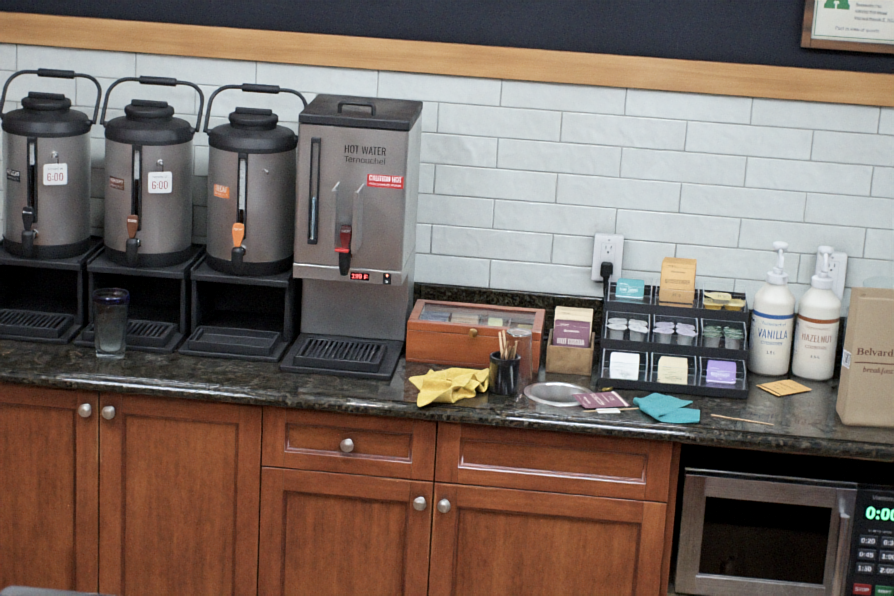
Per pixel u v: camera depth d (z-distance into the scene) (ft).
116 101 15.700
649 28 15.098
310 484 14.260
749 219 15.406
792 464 14.354
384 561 14.391
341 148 14.397
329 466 14.204
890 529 14.009
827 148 15.181
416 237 15.741
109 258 15.122
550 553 14.230
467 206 15.624
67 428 14.374
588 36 15.167
